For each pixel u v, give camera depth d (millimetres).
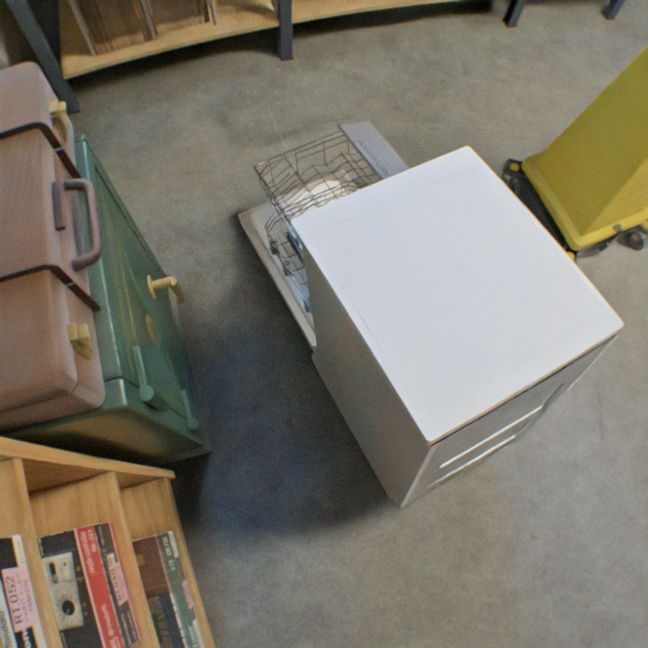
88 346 592
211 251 1521
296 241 1072
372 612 1248
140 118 1657
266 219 1476
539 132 1692
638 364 1459
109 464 861
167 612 1094
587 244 1416
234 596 1250
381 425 943
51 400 558
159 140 1632
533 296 769
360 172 1614
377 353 743
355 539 1301
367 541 1301
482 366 723
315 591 1260
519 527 1317
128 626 753
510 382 709
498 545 1303
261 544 1291
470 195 864
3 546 482
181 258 1512
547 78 1771
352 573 1276
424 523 1317
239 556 1280
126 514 1206
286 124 1661
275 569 1273
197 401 1346
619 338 1481
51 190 610
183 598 1105
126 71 1719
